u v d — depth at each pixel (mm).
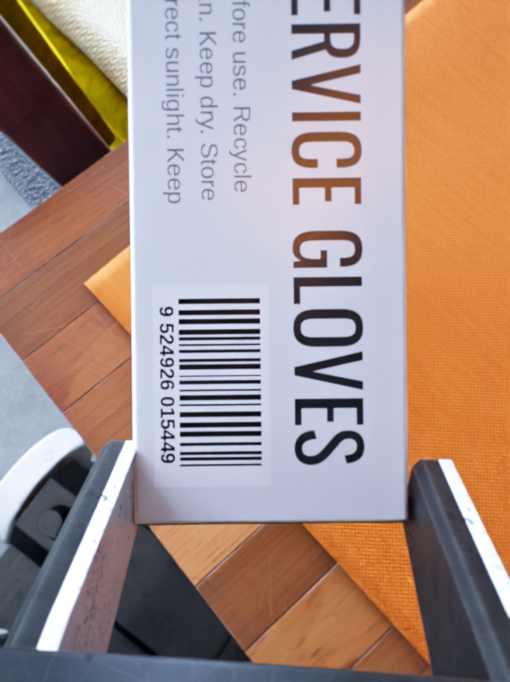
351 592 274
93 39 701
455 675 100
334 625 271
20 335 310
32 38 439
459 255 315
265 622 272
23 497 832
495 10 354
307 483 132
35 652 73
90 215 328
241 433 132
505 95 340
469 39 349
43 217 328
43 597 93
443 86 342
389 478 132
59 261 321
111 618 118
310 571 277
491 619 93
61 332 310
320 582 276
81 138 484
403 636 269
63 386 303
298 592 275
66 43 755
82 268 319
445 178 327
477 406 294
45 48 454
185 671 72
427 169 329
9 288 317
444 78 343
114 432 296
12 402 1070
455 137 334
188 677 71
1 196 1180
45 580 96
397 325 132
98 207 329
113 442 134
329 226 132
